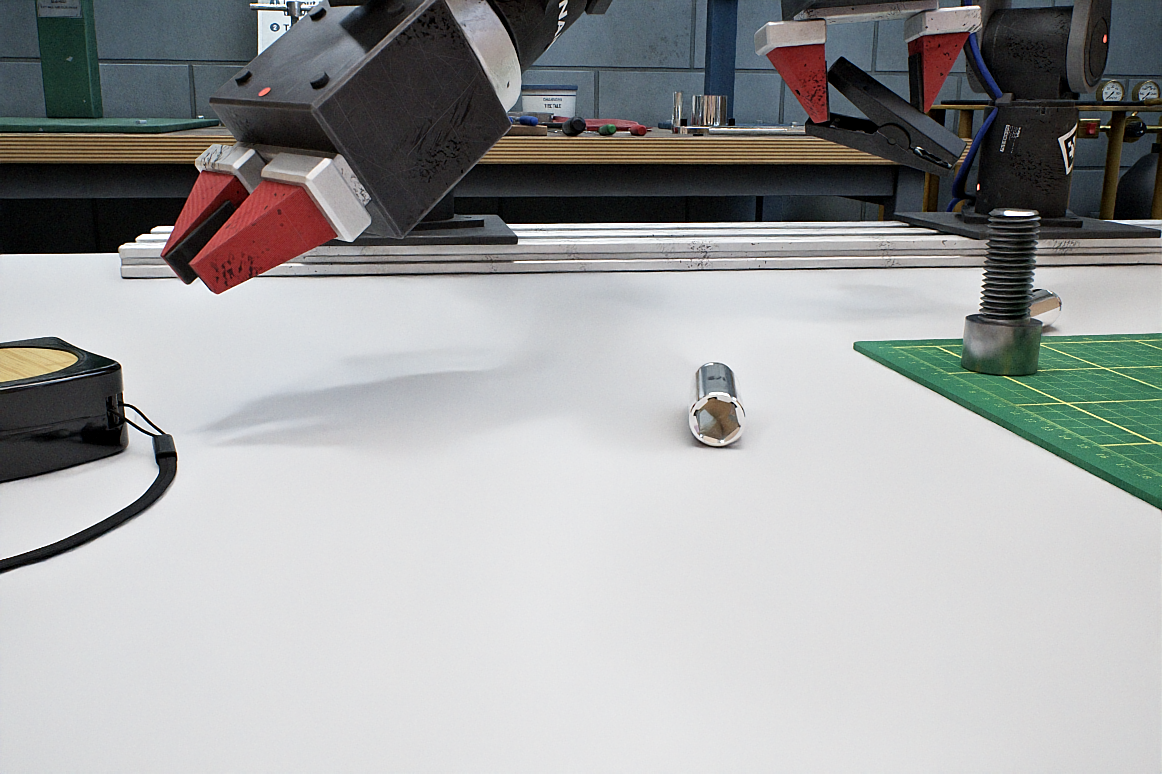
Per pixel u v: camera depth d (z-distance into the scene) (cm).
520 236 77.0
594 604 24.7
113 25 214.4
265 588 25.4
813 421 39.3
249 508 30.3
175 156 148.8
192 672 21.6
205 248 35.5
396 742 19.3
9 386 31.8
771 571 26.6
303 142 36.7
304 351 49.5
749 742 19.4
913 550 27.9
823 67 55.3
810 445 36.5
